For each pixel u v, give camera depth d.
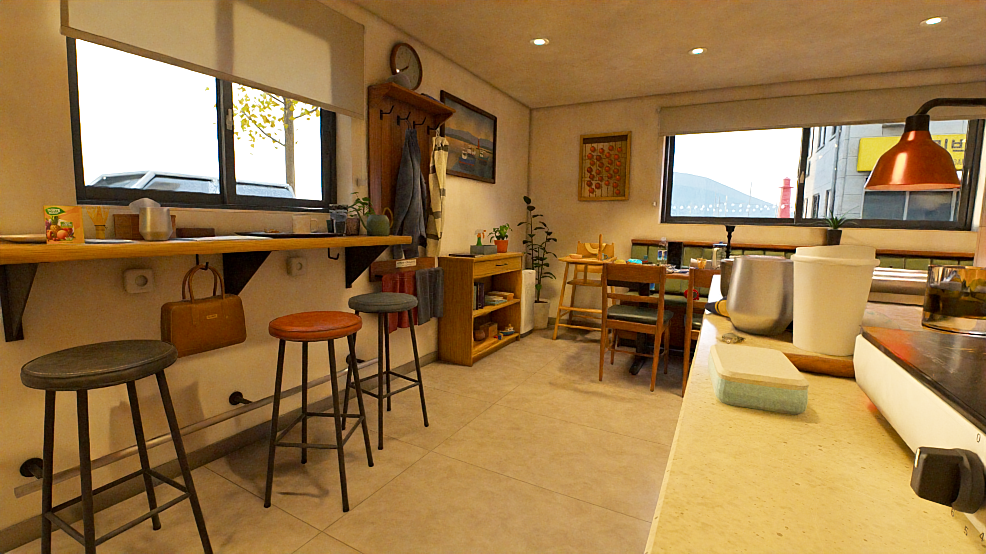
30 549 1.233
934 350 0.288
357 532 1.386
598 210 4.063
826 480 0.239
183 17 1.489
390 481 1.672
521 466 1.801
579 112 4.057
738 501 0.220
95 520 1.378
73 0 1.222
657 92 3.642
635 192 3.885
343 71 2.144
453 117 3.116
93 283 1.378
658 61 2.954
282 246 1.579
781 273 0.549
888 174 0.920
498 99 3.702
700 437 0.290
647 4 2.189
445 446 1.950
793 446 0.278
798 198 3.405
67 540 1.281
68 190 1.302
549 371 2.991
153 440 1.438
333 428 2.090
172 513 1.435
